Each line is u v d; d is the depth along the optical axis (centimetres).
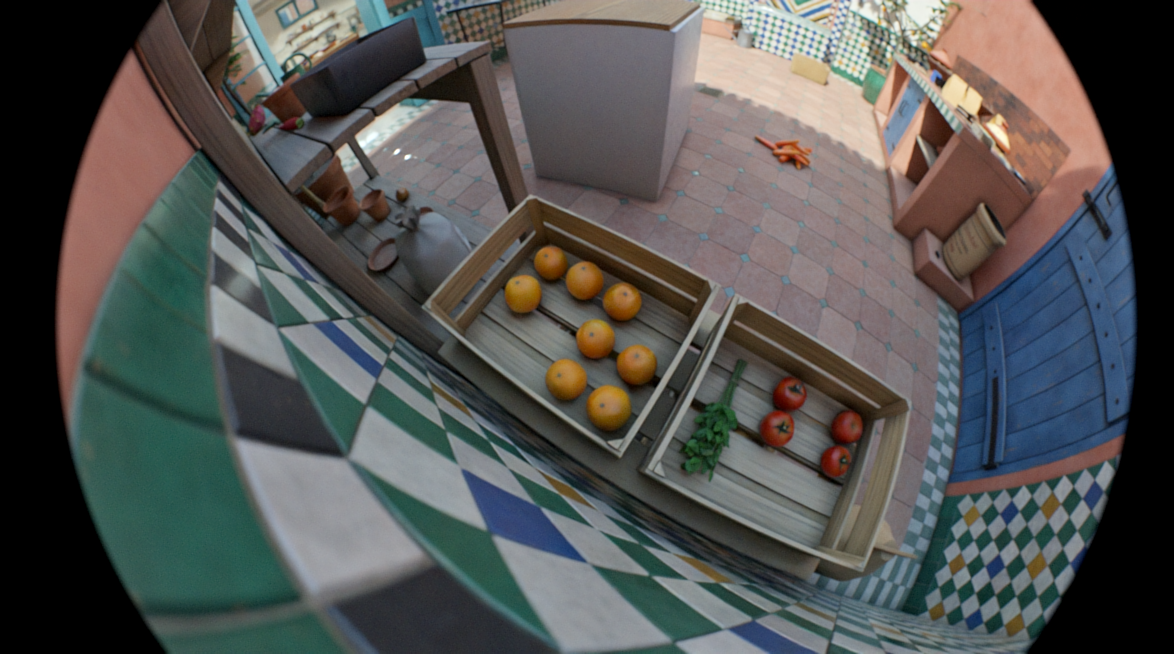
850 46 202.2
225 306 7.2
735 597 20.5
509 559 10.2
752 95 189.2
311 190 118.3
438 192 148.9
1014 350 51.7
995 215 65.1
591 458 50.5
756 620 15.2
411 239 76.6
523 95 104.8
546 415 54.1
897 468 31.3
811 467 46.5
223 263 8.9
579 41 77.9
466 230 106.9
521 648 5.2
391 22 134.8
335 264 40.5
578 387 50.1
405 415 18.5
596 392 48.9
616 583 13.6
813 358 45.1
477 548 9.4
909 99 115.5
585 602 9.8
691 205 132.9
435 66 36.8
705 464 46.9
